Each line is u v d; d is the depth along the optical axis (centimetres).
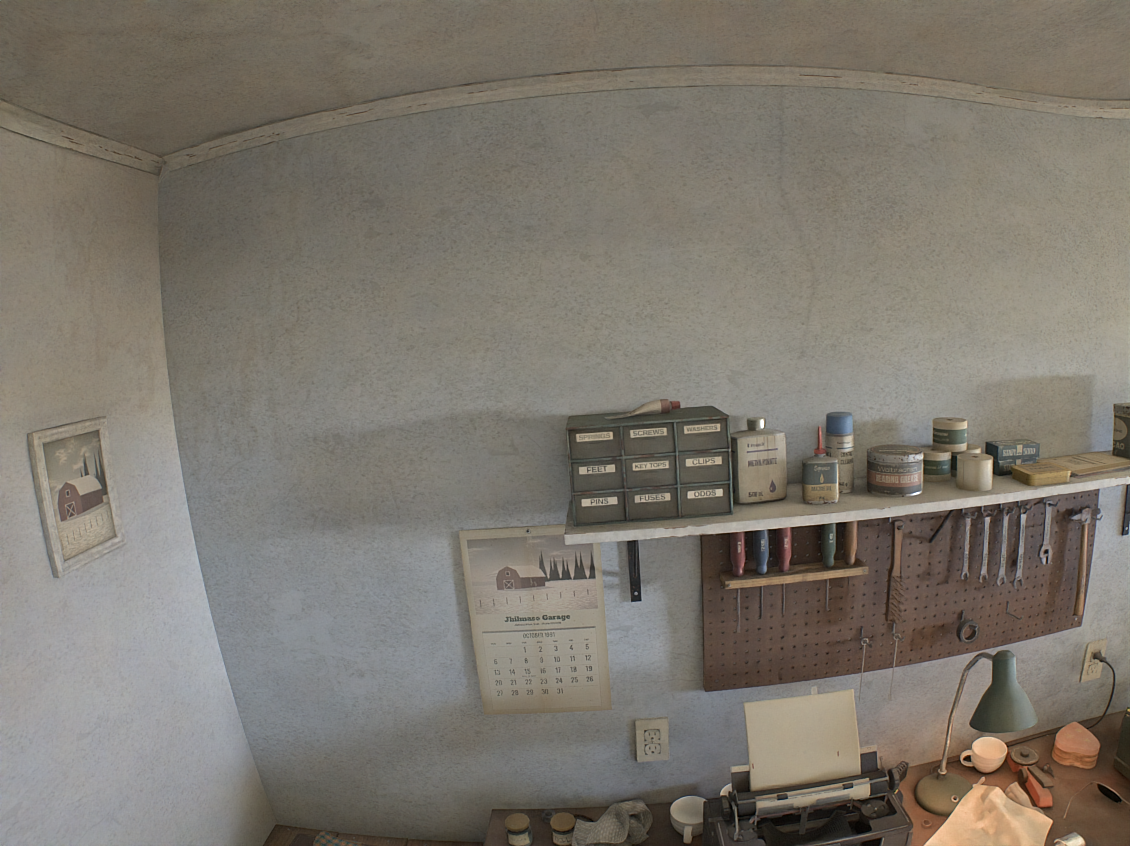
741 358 118.3
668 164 113.2
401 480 125.4
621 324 118.4
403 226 117.4
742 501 109.4
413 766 136.4
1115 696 125.9
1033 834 96.8
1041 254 110.7
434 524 126.5
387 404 123.1
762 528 100.6
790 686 128.5
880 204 111.9
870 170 110.9
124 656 100.5
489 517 125.7
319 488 126.6
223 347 123.0
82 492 93.5
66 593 87.6
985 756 124.3
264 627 132.7
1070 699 126.6
